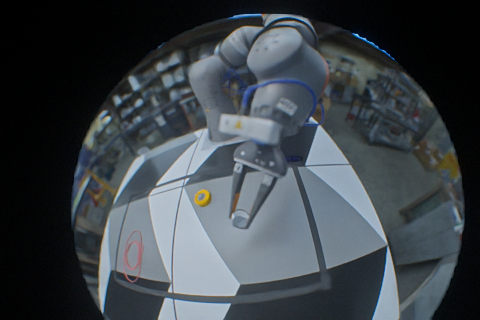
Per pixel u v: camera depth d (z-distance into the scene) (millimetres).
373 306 245
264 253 355
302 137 607
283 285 311
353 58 1740
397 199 1382
